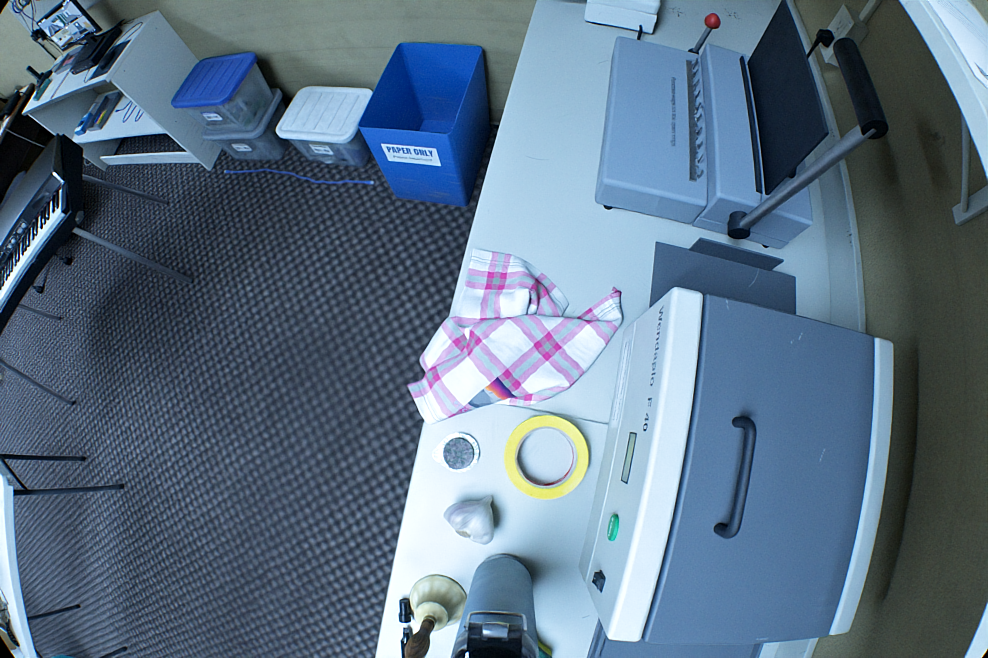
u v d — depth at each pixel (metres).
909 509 0.313
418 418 1.411
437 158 1.286
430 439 0.538
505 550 0.498
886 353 0.331
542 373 0.529
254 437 1.418
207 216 1.678
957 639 0.150
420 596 0.463
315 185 1.669
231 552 1.308
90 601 1.220
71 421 1.467
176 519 1.342
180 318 1.558
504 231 0.605
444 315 1.495
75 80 1.020
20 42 0.902
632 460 0.375
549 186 0.620
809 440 0.318
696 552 0.303
